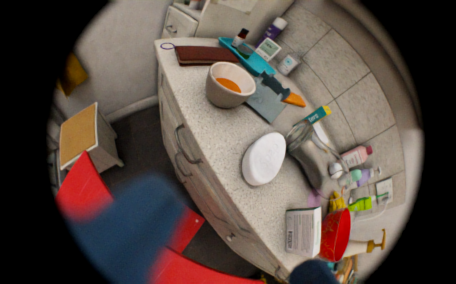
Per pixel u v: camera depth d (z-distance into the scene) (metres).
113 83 0.475
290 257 0.141
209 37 0.311
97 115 0.379
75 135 0.238
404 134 0.121
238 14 0.254
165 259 0.094
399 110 0.124
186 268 0.099
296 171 0.225
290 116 0.294
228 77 0.194
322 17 0.198
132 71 0.531
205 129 0.174
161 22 0.363
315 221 0.124
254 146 0.169
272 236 0.149
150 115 0.941
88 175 0.082
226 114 0.202
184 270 0.096
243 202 0.155
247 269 0.725
